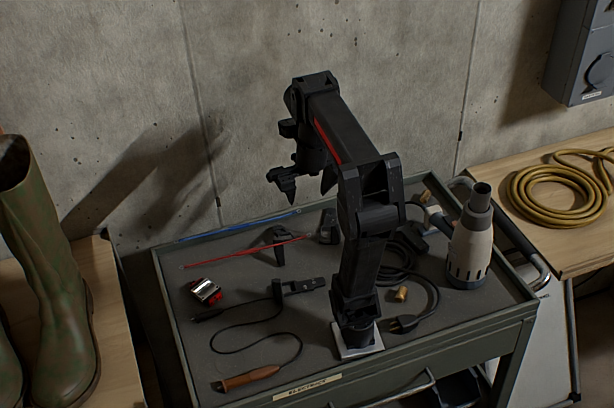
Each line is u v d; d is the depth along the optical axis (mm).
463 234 1216
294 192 1185
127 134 1261
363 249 972
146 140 1285
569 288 1909
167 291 1344
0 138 1023
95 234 1385
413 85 1431
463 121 1559
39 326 1215
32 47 1089
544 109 1631
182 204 1424
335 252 1397
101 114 1214
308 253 1399
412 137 1534
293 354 1215
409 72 1403
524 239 1365
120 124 1241
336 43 1291
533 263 1330
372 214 910
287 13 1211
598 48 1404
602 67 1436
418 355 1223
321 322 1265
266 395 1132
